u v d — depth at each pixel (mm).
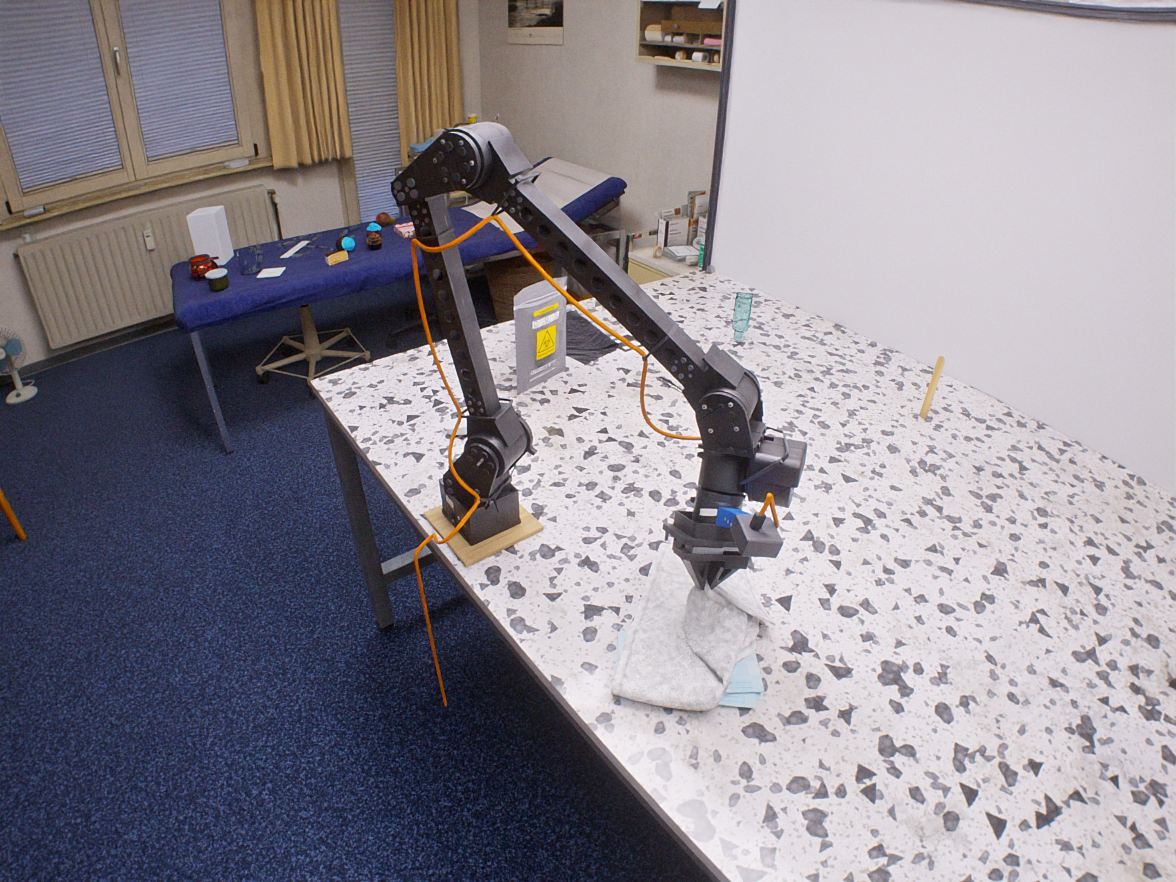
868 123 1388
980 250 1283
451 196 3412
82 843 1196
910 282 1456
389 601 1759
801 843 595
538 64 3401
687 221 2608
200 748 1450
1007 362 1316
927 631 825
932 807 614
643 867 1273
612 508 1041
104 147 2894
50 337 2984
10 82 2458
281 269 2448
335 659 1717
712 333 1595
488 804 1394
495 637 1805
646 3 2449
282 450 2532
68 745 1397
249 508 2232
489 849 1303
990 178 1203
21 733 1402
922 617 846
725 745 696
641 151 3009
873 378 1425
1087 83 962
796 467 675
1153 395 1057
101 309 3104
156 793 1331
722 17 2298
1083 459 1170
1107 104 948
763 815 624
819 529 1002
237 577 1952
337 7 3259
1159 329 1011
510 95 3725
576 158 3431
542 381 1372
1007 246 1227
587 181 2982
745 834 607
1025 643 795
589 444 1188
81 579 1890
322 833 1305
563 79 3278
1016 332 1276
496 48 3668
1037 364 1257
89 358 3231
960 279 1347
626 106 2977
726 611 793
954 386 1408
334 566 2014
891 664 782
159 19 2744
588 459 1149
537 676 832
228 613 1828
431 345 817
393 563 1734
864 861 572
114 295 3119
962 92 1176
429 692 1645
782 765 672
